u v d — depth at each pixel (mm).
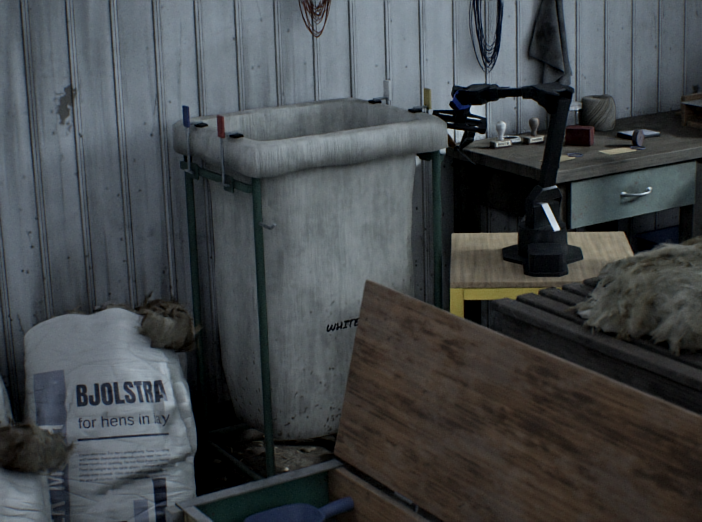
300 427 3659
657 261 2671
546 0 4387
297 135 3893
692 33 4799
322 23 4023
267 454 3588
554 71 4439
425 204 4342
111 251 3825
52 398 3112
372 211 3615
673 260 2645
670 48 4758
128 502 3059
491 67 4309
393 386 2420
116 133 3760
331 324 3600
